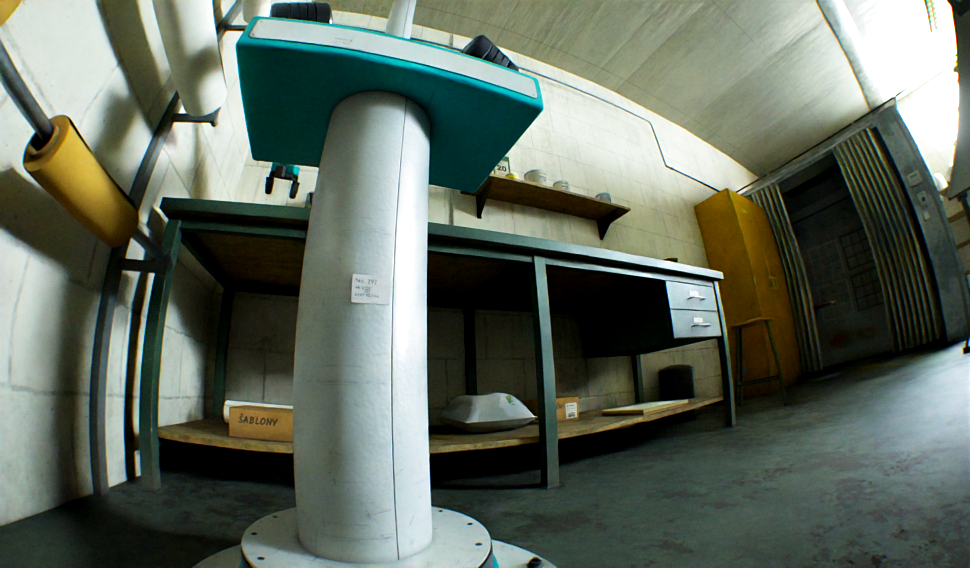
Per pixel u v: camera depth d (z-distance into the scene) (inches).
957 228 55.62
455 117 21.01
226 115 49.09
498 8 93.59
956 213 51.07
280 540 11.99
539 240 47.96
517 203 88.41
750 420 56.51
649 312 61.24
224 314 53.68
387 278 15.31
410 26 23.31
